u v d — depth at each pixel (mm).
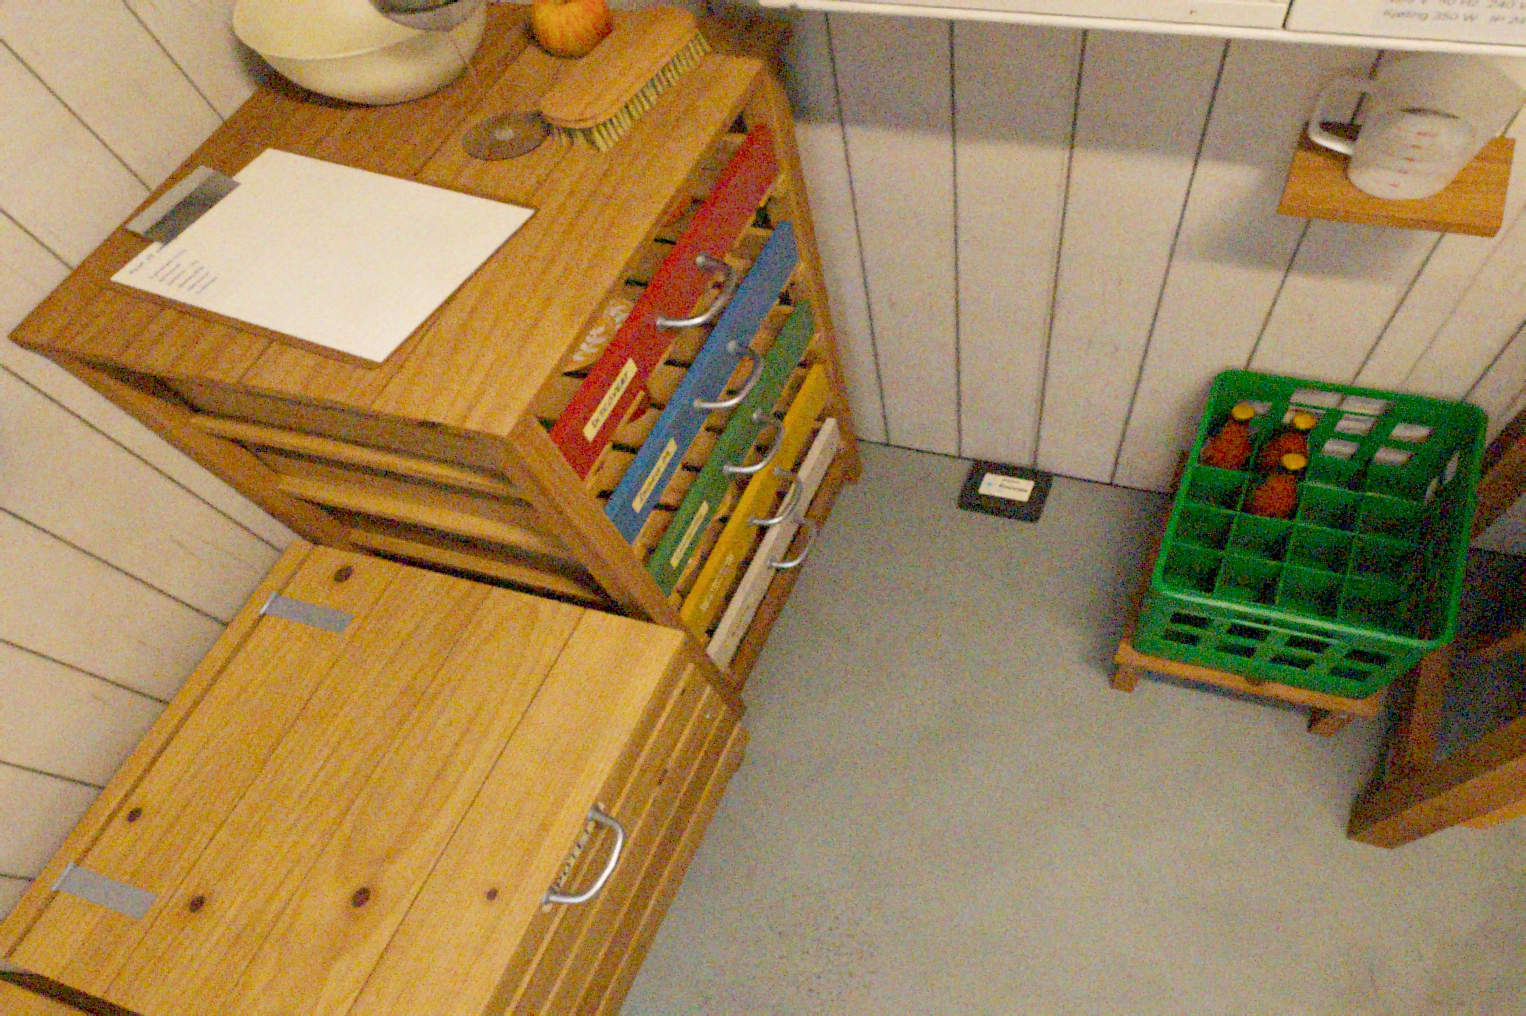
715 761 1483
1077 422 1712
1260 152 1122
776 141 1175
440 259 942
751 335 1284
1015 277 1426
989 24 1074
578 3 1032
